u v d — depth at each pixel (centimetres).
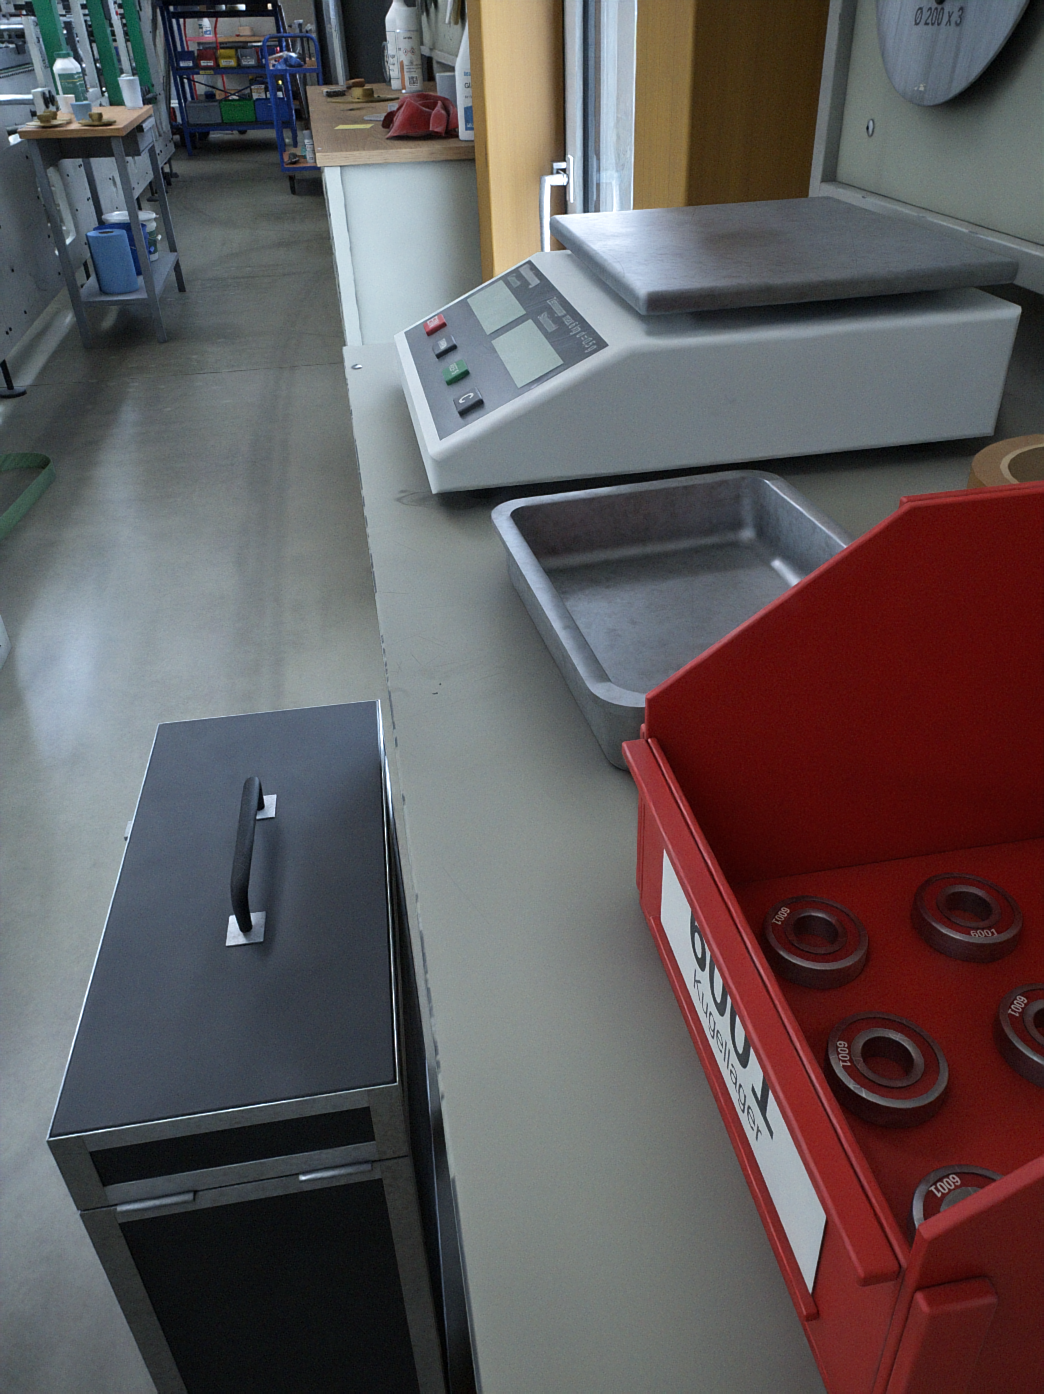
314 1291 81.8
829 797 30.5
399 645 45.0
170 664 229.4
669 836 24.6
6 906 168.4
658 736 28.1
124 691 220.7
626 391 54.4
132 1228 74.1
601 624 45.4
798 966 28.0
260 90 1292.4
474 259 212.3
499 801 36.0
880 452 62.1
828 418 57.3
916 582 27.0
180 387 399.1
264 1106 69.3
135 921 83.5
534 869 33.1
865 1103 24.7
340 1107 70.6
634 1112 25.8
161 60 1279.0
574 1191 24.1
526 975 29.5
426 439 56.4
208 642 236.9
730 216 69.3
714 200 88.1
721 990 23.8
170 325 478.0
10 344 379.0
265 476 320.8
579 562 50.3
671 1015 28.2
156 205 769.1
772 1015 20.3
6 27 473.8
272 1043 73.2
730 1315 21.9
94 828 183.7
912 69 67.7
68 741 206.1
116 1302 116.6
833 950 28.4
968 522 26.3
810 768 29.7
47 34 489.6
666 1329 21.7
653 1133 25.3
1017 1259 16.2
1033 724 30.4
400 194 203.6
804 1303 20.5
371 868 87.7
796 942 28.6
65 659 232.4
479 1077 26.8
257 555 274.3
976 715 29.8
